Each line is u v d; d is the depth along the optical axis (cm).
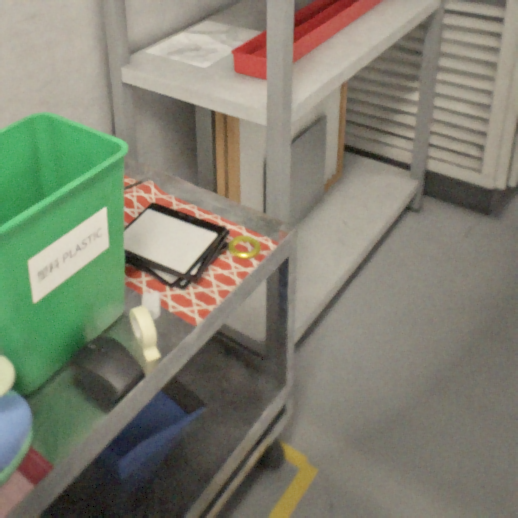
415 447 135.7
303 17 161.9
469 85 201.3
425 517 122.8
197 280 103.2
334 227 184.6
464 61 193.5
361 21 164.3
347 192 199.3
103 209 89.4
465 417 141.1
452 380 149.8
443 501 125.2
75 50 144.3
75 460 78.5
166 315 100.1
